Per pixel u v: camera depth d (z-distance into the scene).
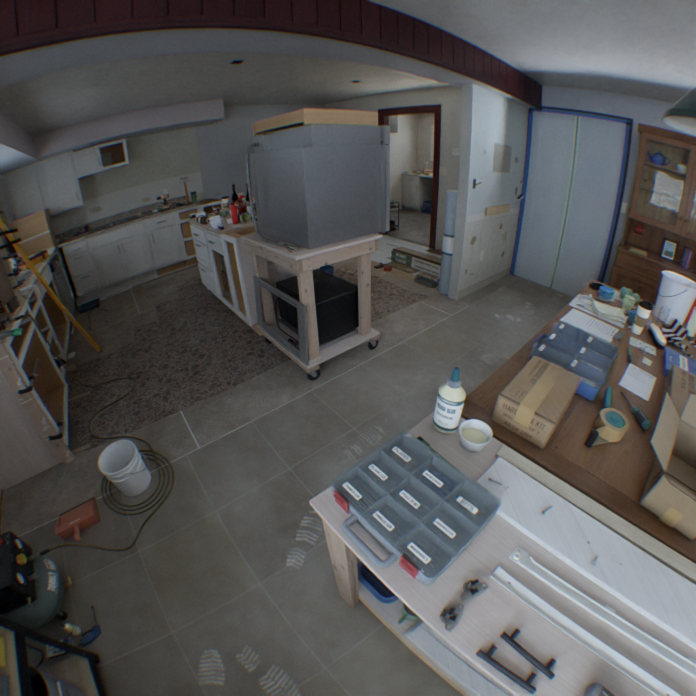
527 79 2.400
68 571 1.036
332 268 3.080
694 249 2.101
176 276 4.344
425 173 6.925
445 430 0.851
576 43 1.313
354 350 2.634
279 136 1.740
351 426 1.957
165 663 0.802
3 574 0.640
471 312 3.133
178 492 1.536
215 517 1.430
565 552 0.521
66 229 3.543
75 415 1.978
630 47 1.076
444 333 2.815
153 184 4.169
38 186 2.818
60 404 1.742
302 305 1.975
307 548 1.317
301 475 1.663
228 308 3.354
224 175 4.849
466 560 0.563
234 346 2.730
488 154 2.717
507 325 2.910
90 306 3.553
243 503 1.509
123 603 0.983
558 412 0.803
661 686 0.234
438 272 3.891
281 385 2.292
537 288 3.647
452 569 0.550
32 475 1.460
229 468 1.691
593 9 0.844
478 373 2.336
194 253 4.544
